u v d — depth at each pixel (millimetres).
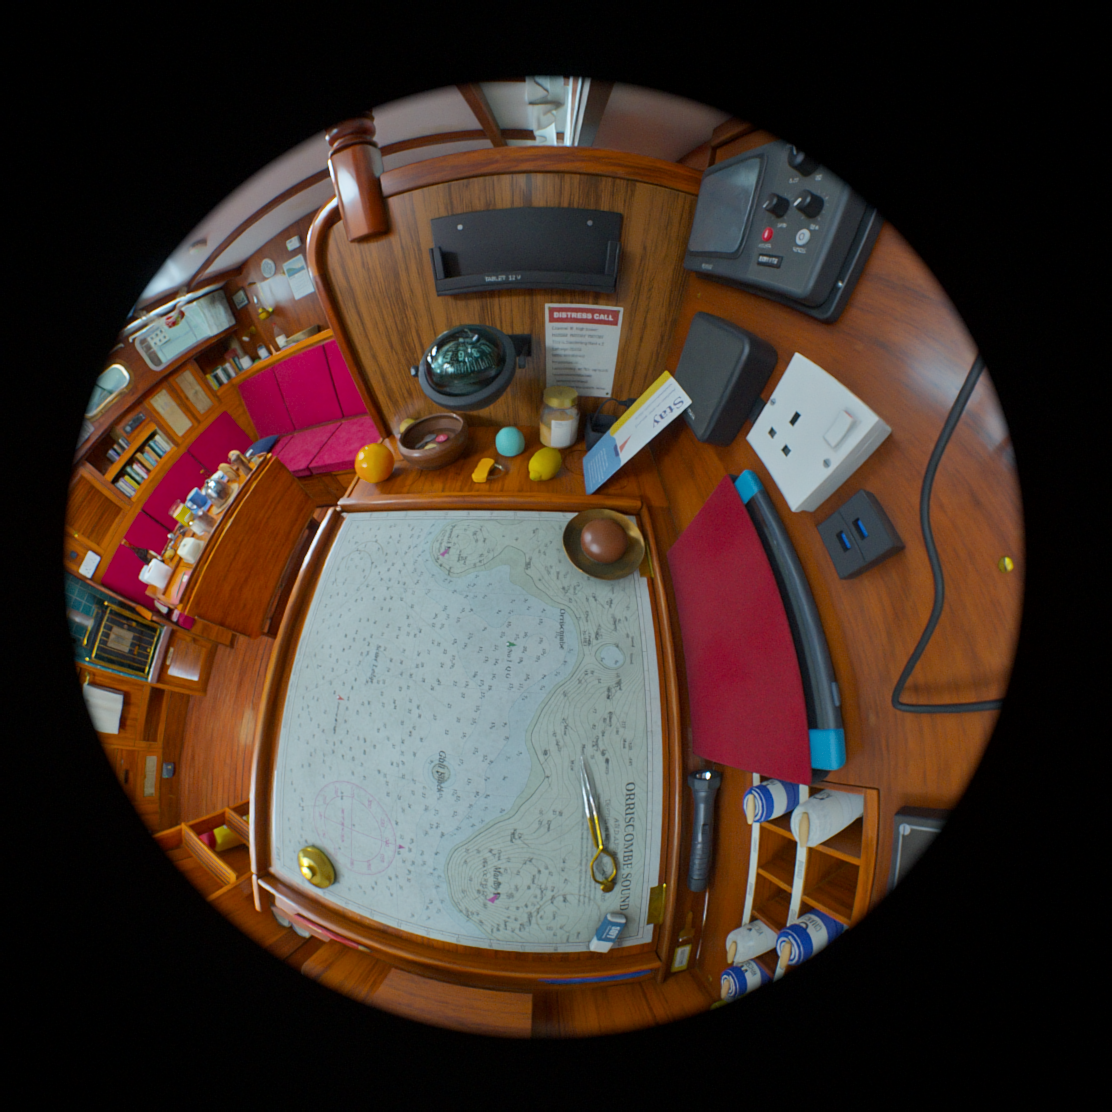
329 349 1089
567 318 313
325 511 1586
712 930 84
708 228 119
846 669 97
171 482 728
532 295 282
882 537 73
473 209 162
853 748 74
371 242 174
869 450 80
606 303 286
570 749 231
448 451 396
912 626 57
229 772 615
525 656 282
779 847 99
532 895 142
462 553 348
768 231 68
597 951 95
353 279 215
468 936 105
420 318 299
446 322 312
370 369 365
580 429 501
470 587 323
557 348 360
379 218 140
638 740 233
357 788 190
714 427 214
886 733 56
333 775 192
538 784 212
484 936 107
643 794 202
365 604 307
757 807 114
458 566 338
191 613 463
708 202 98
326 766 196
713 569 234
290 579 1137
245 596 736
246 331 920
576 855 169
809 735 98
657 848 167
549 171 119
